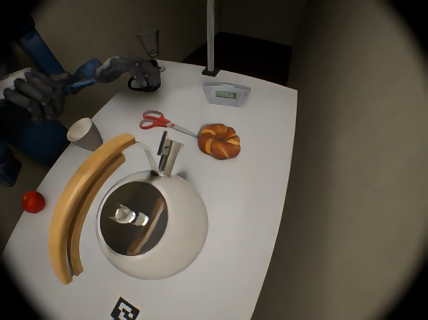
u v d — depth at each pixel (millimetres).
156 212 181
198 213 220
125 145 124
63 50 680
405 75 152
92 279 226
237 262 260
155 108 463
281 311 264
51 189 318
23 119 480
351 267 167
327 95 484
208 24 400
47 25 513
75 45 737
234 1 2159
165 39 1535
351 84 331
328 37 577
